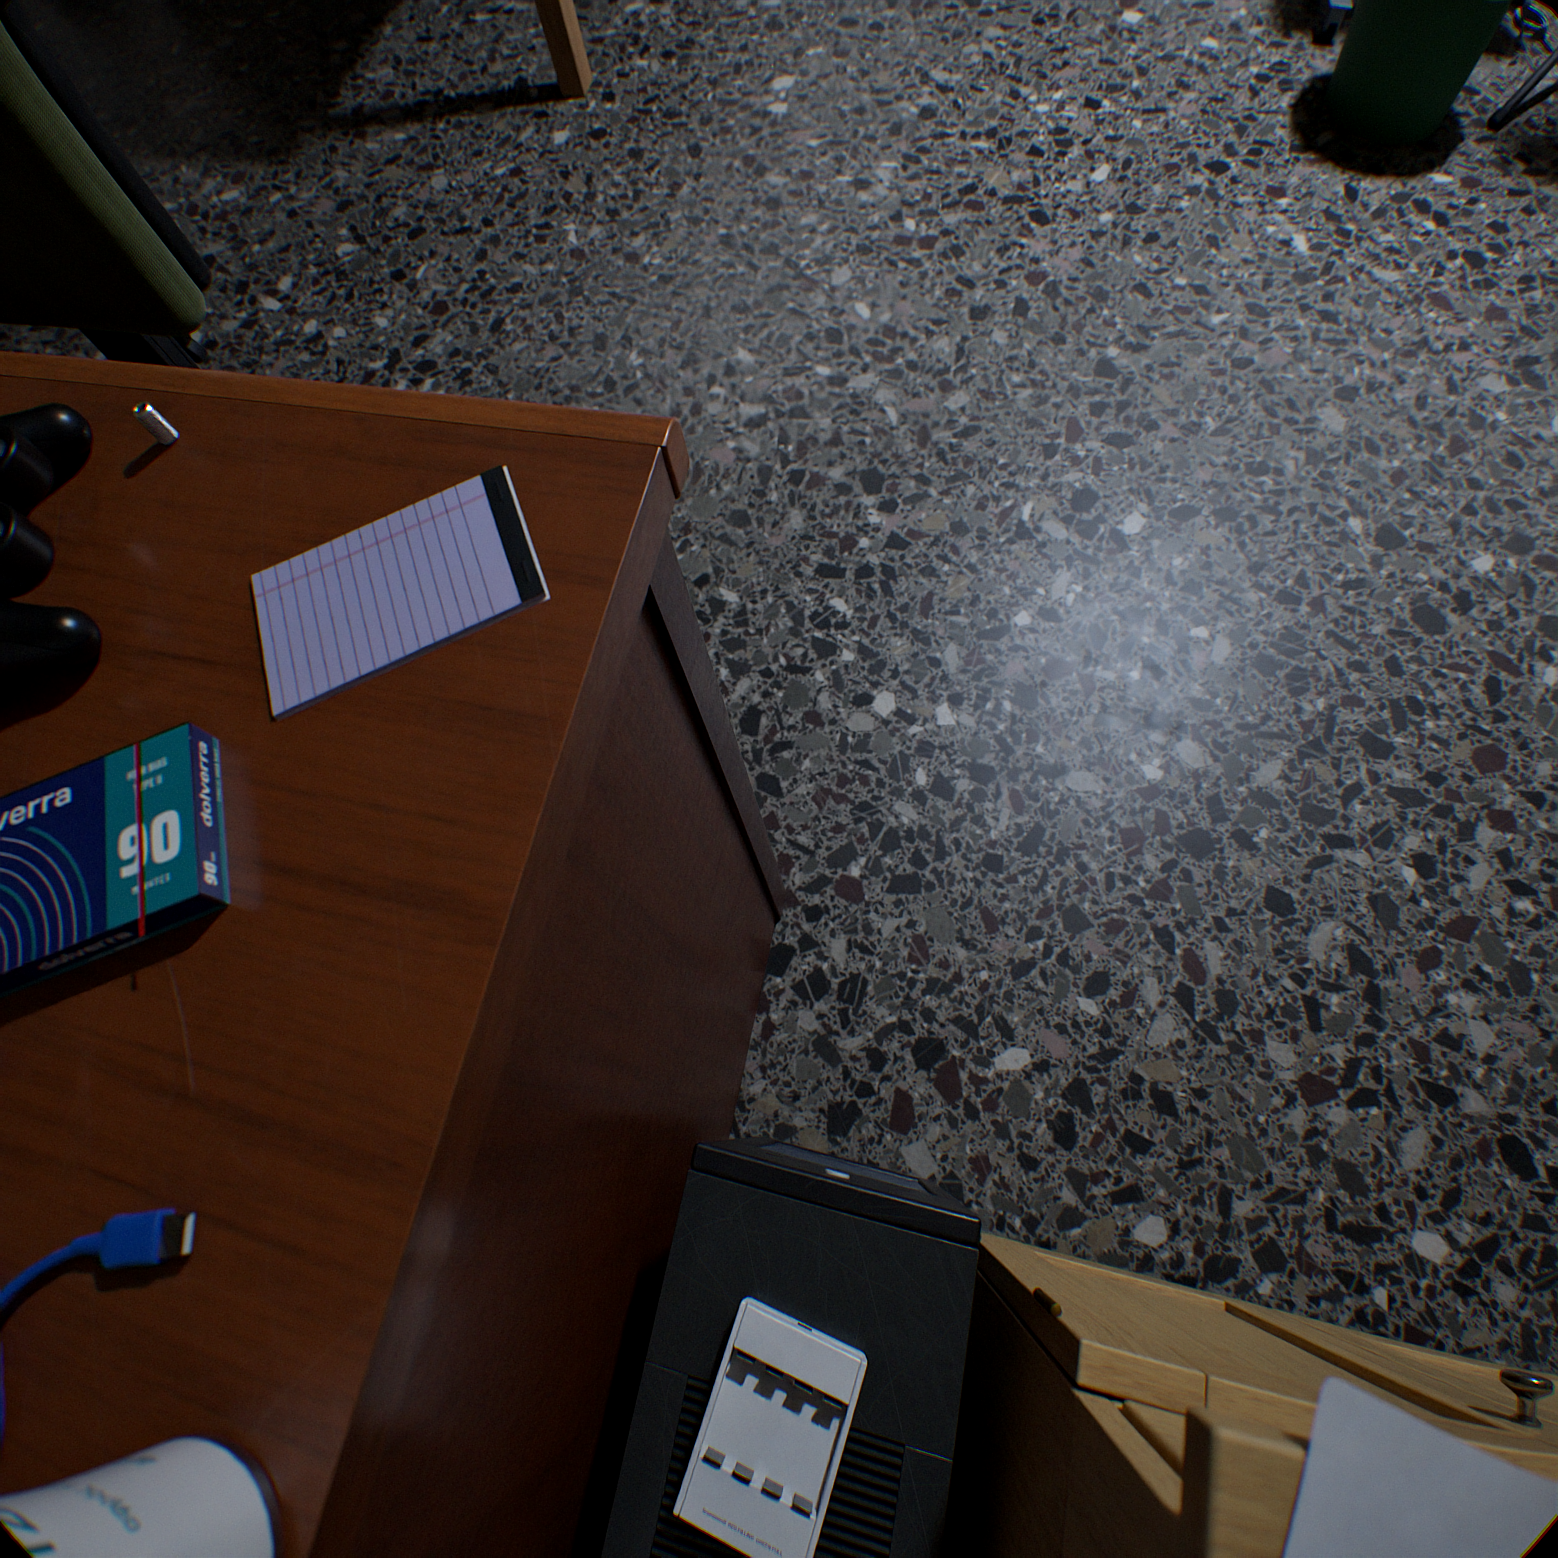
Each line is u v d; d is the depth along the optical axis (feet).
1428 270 4.365
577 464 1.237
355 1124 0.923
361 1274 0.866
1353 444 4.012
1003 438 4.233
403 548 1.202
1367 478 3.935
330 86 6.057
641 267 4.972
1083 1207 2.962
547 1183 1.369
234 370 5.024
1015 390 4.339
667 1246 2.376
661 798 1.655
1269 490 3.965
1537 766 3.359
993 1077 3.152
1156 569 3.870
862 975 3.340
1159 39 5.283
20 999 1.018
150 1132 0.942
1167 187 4.779
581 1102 1.472
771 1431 1.613
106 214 2.001
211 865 1.025
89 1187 0.926
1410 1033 3.053
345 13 6.422
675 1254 1.782
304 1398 0.829
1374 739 3.471
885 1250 1.745
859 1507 2.590
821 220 4.963
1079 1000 3.220
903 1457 1.611
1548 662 3.514
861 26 5.644
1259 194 4.688
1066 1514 1.195
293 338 5.072
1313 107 4.912
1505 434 3.947
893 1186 2.051
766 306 4.745
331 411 1.333
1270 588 3.775
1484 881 3.219
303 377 4.935
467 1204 1.094
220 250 5.475
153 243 2.128
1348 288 4.372
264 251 5.419
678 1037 2.109
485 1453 1.284
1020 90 5.227
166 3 6.860
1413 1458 0.719
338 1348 0.843
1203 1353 1.612
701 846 2.031
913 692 3.768
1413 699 3.517
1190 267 4.535
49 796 1.059
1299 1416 1.227
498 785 1.058
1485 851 3.260
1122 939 3.286
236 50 6.405
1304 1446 0.745
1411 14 4.168
